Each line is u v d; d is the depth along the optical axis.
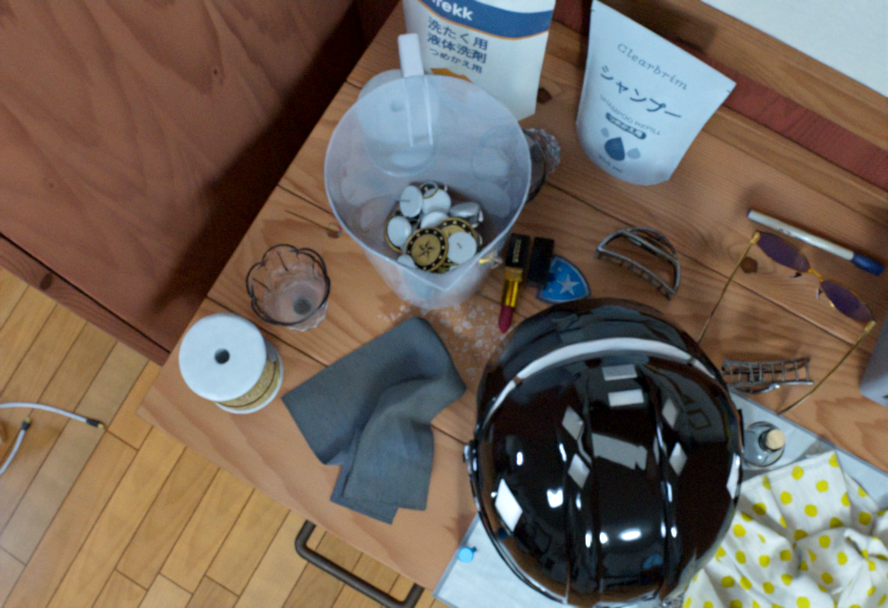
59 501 1.628
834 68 0.753
